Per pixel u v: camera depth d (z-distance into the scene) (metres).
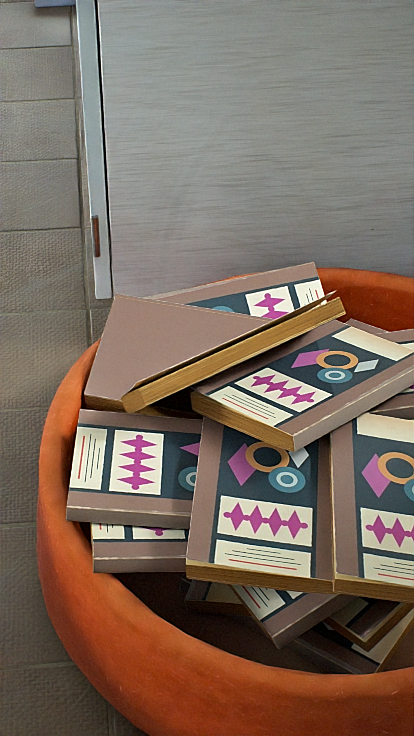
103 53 1.092
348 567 0.870
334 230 1.240
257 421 0.951
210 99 1.131
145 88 1.118
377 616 0.949
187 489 0.963
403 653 0.999
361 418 0.996
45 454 1.024
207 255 1.244
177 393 1.072
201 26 1.084
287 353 1.048
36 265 1.435
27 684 1.013
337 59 1.118
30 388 1.279
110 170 1.169
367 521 0.909
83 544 0.953
